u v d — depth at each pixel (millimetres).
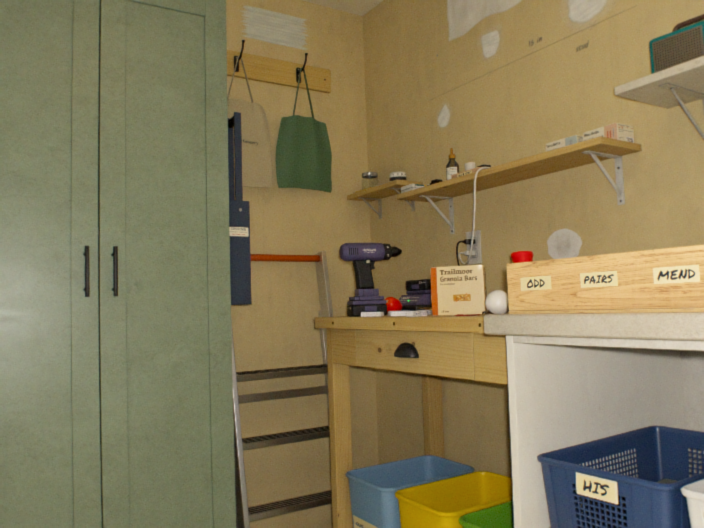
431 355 1576
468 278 1684
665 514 962
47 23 1656
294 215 2490
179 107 1838
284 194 2473
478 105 2112
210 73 1891
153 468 1717
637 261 934
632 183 1612
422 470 2137
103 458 1642
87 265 1619
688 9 1480
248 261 1953
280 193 2464
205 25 1894
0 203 1565
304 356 2464
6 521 1514
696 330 836
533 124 1903
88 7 1710
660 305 902
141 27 1794
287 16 2542
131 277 1727
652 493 976
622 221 1637
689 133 1480
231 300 1913
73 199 1653
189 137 1848
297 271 2477
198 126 1866
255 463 2319
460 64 2191
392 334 1723
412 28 2433
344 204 2621
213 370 1824
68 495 1595
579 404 1276
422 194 2135
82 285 1649
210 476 1801
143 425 1712
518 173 1829
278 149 2414
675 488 955
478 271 1676
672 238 1517
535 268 1102
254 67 2424
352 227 2633
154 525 1705
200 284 1832
